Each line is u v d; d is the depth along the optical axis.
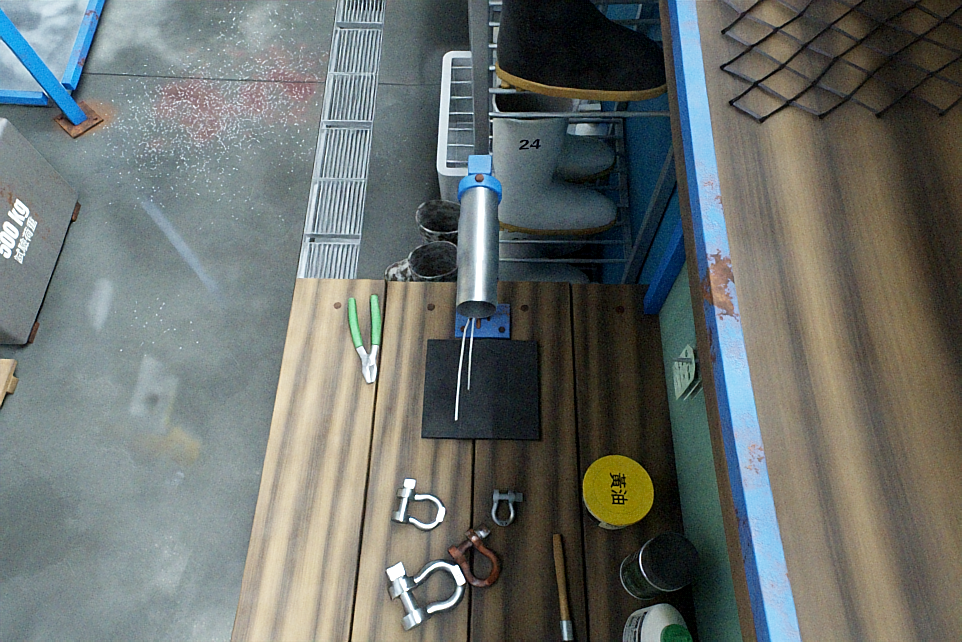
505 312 1.244
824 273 0.363
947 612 0.293
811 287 0.359
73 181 2.423
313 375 1.204
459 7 2.782
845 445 0.323
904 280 0.360
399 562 1.045
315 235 2.329
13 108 2.566
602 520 1.011
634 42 1.077
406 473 1.124
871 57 0.427
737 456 0.306
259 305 2.199
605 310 1.252
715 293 0.342
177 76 2.635
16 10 2.728
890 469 0.318
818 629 0.290
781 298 0.357
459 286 0.807
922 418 0.328
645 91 1.104
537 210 1.477
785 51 0.431
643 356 1.210
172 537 1.888
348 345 1.229
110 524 1.908
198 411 2.044
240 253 2.287
